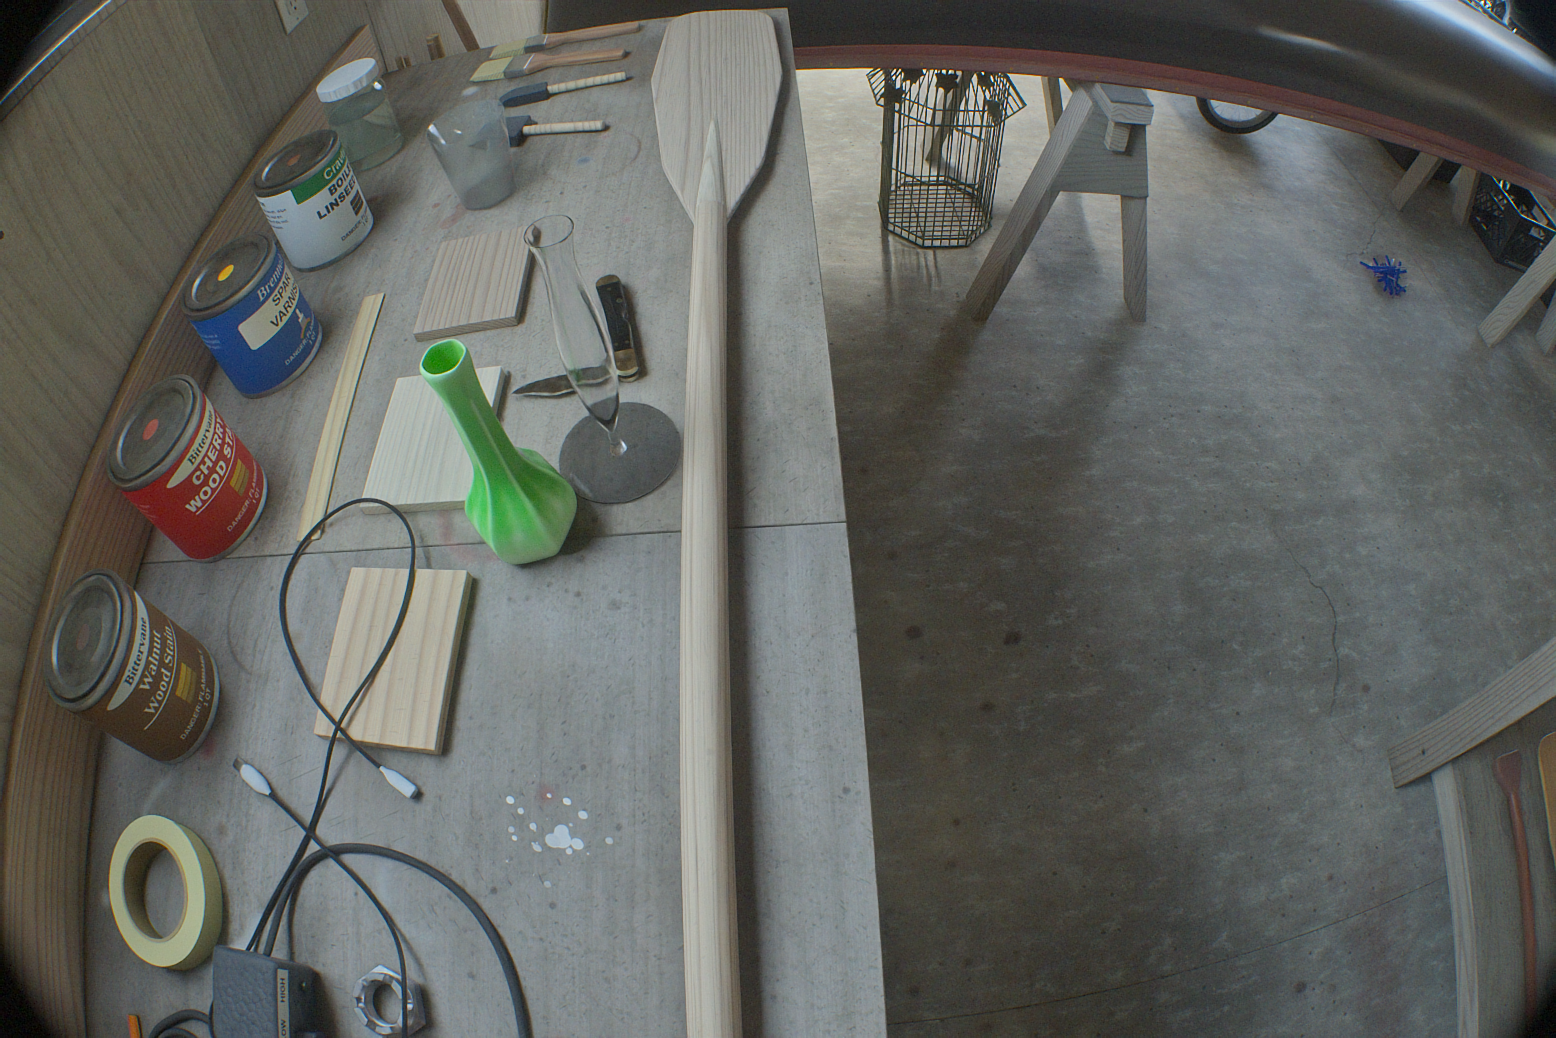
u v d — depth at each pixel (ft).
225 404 2.160
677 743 1.599
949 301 6.296
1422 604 4.732
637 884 1.451
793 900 1.430
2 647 1.255
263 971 1.170
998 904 4.019
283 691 1.662
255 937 1.333
